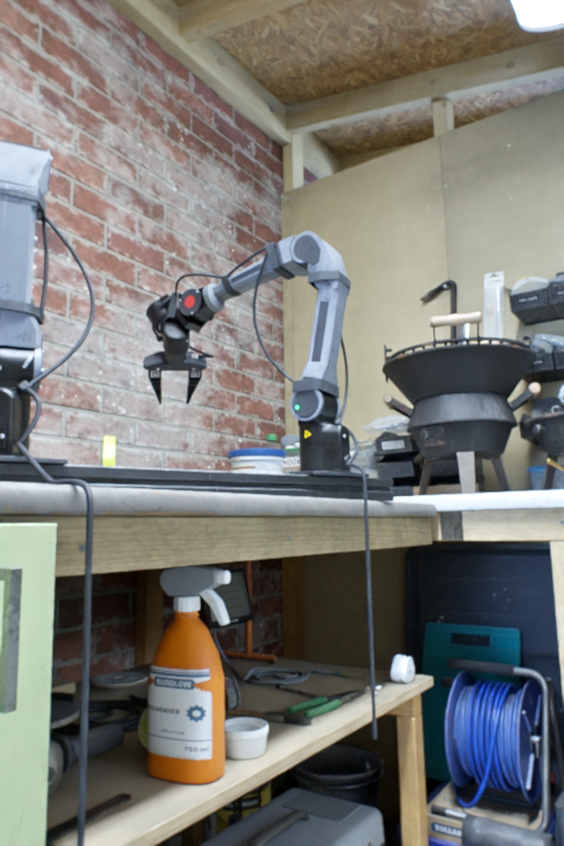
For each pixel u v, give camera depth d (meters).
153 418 1.803
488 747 1.391
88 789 0.765
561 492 1.211
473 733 1.416
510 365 1.419
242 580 1.486
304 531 0.938
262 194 2.391
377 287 2.199
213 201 2.142
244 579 1.485
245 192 2.298
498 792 1.556
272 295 2.381
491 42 1.992
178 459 1.869
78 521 0.612
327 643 2.145
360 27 2.004
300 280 2.388
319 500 0.962
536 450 1.840
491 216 1.999
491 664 1.496
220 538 0.781
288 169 2.501
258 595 2.118
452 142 2.104
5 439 0.767
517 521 1.271
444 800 1.516
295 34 2.078
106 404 1.667
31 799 0.522
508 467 1.879
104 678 1.290
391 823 1.949
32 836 0.519
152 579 1.681
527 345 1.467
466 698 1.488
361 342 2.209
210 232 2.107
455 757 1.460
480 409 1.413
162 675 0.805
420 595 1.930
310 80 2.317
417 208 2.148
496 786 1.436
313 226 2.384
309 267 1.144
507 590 1.790
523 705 1.409
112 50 1.824
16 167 0.831
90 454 1.607
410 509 1.231
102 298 1.696
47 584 0.555
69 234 1.629
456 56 2.080
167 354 1.357
